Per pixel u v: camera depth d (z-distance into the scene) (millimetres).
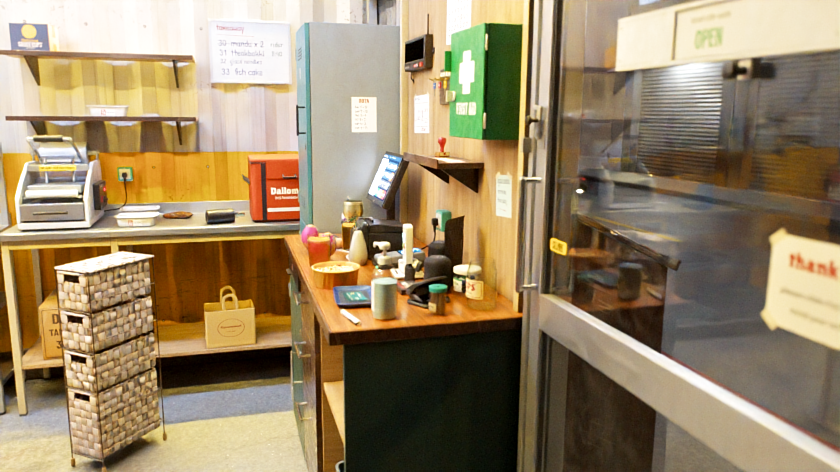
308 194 2875
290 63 3630
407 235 2125
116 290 2613
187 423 3069
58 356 3173
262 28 3562
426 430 1755
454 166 2015
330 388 2062
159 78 3493
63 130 3436
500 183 1926
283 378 3596
